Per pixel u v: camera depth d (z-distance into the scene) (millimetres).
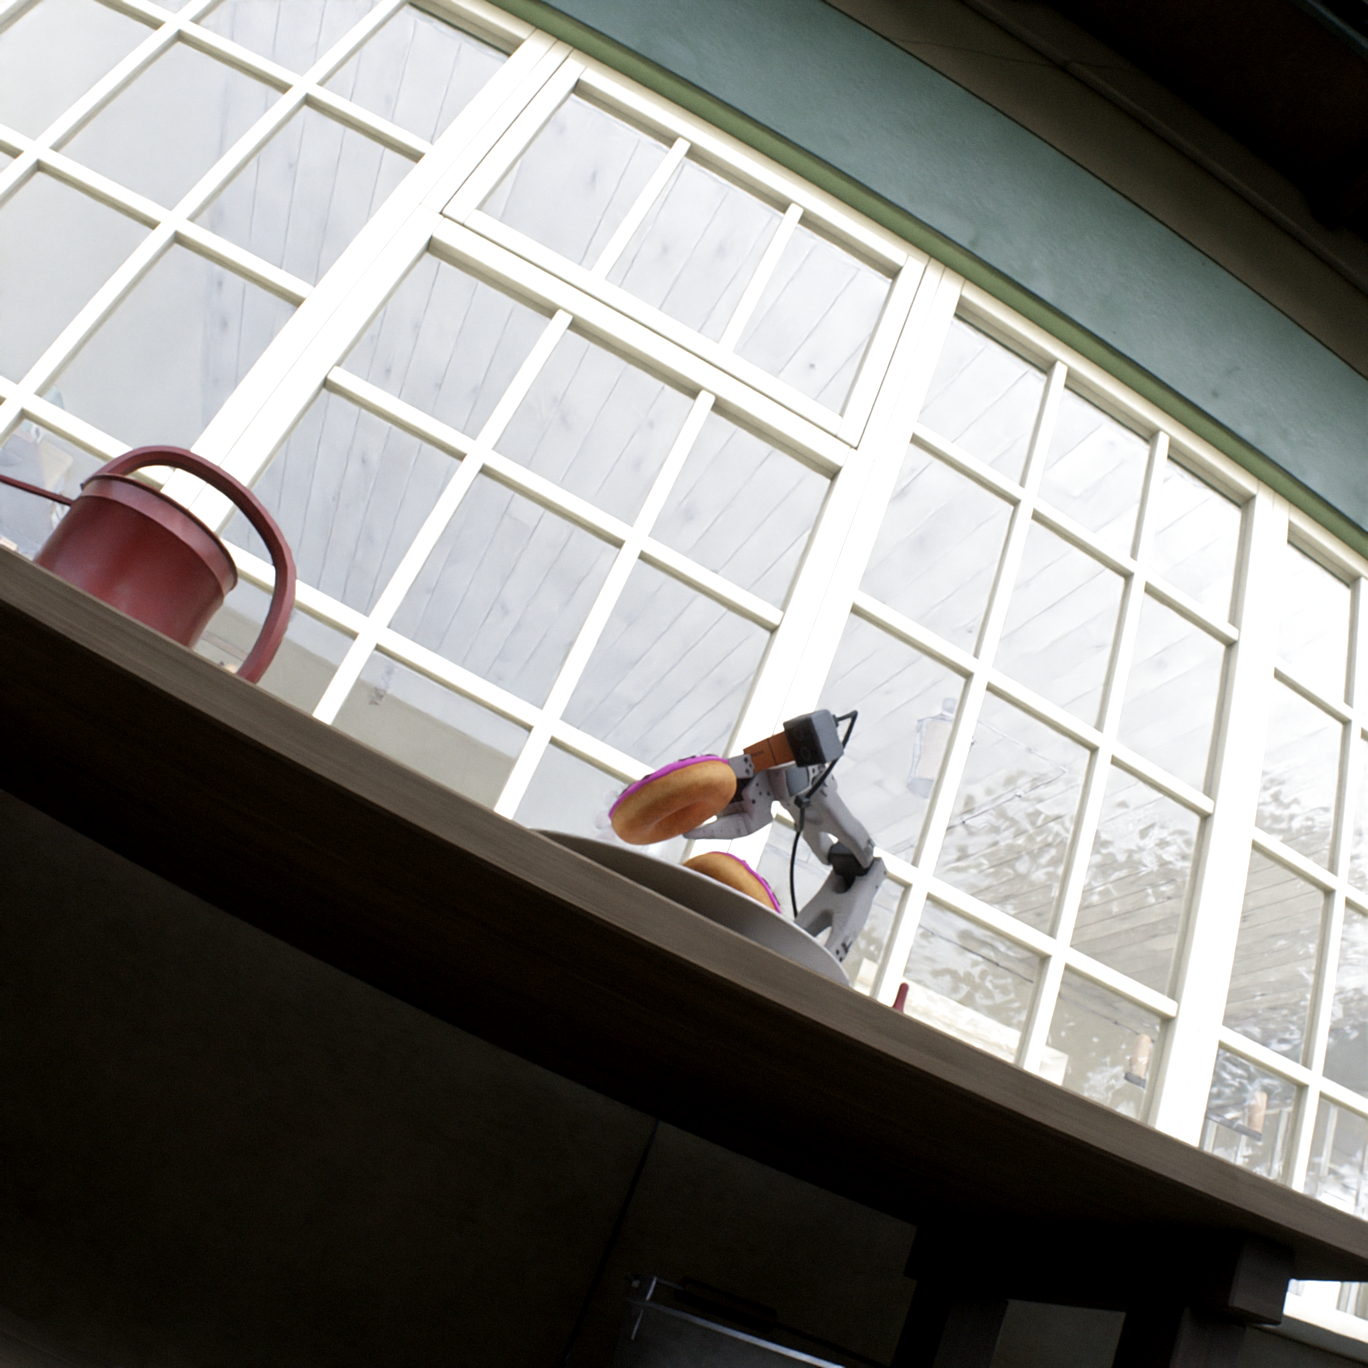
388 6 1721
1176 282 2101
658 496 1564
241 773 692
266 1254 1036
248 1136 1071
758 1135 1070
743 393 1673
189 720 646
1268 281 2231
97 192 1431
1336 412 2159
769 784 1041
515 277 1603
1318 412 2132
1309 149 2310
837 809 1120
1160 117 2260
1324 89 2185
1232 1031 1602
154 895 1119
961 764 1588
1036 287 1930
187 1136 1050
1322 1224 781
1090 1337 1302
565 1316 1114
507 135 1691
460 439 1488
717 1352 745
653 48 1810
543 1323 1104
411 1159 1119
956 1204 1052
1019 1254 1025
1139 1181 770
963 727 1611
